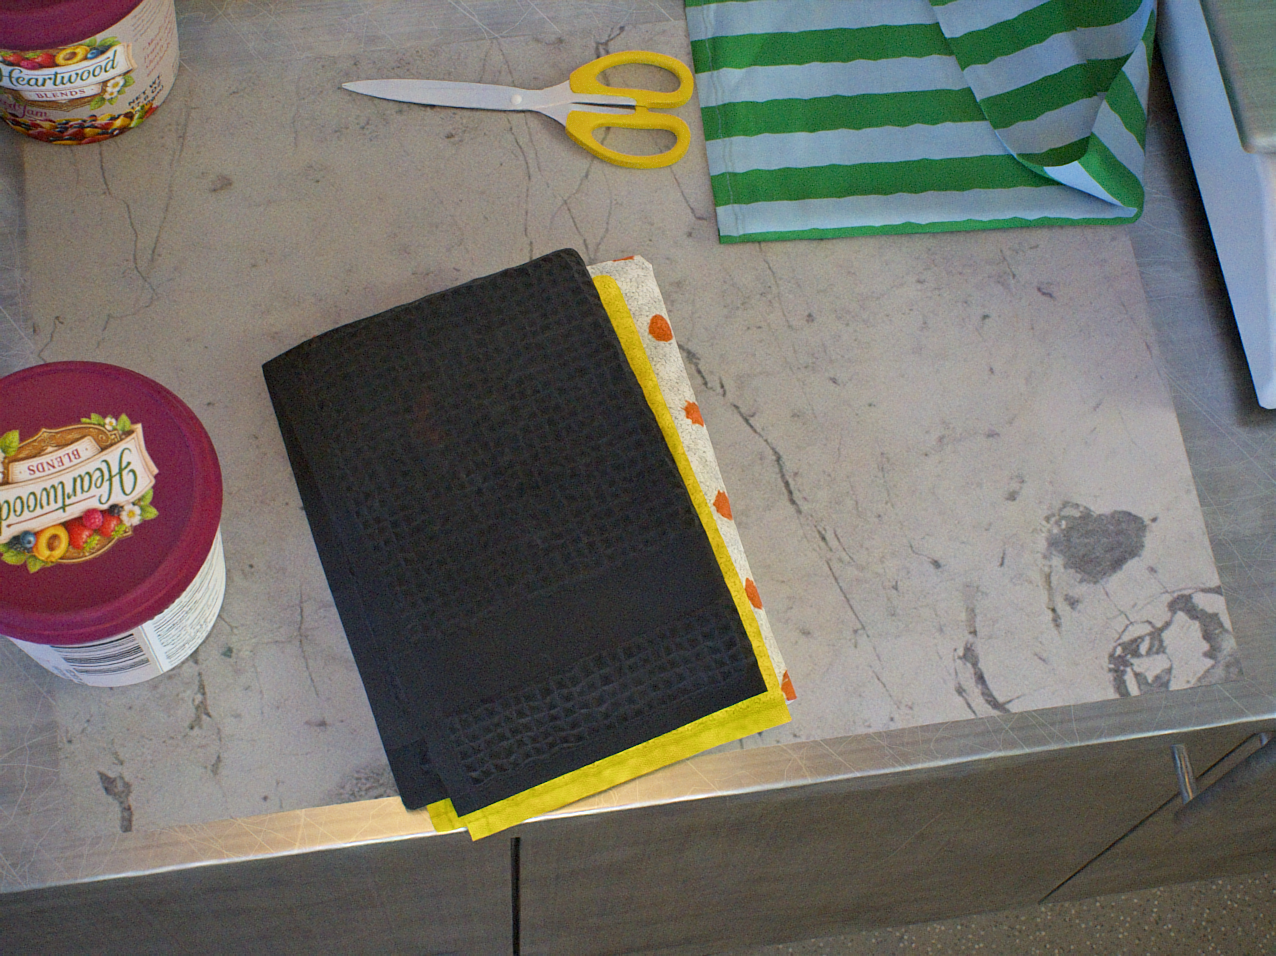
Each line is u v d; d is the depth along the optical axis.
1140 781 1.230
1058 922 1.796
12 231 0.973
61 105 0.951
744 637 0.882
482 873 1.187
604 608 0.887
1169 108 1.029
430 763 0.876
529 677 0.874
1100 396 0.970
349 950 1.361
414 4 1.028
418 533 0.895
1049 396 0.969
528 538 0.896
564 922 1.383
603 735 0.880
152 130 0.995
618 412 0.917
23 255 0.969
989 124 1.014
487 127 1.004
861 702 0.912
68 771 0.884
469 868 1.168
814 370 0.968
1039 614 0.931
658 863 1.239
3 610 0.789
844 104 1.014
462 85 1.008
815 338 0.973
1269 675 0.927
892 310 0.981
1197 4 0.967
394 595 0.887
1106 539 0.945
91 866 0.871
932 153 1.007
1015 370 0.973
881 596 0.930
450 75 1.014
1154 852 1.487
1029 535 0.944
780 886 1.379
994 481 0.952
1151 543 0.946
